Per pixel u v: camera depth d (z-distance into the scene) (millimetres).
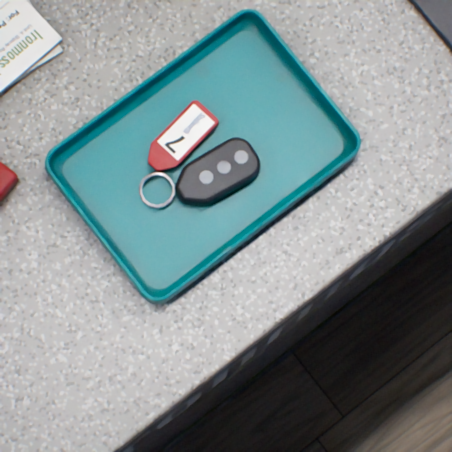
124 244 996
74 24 1033
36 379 979
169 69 1012
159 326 989
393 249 1403
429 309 1931
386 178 1017
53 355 982
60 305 990
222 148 998
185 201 993
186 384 981
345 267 1003
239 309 994
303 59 1034
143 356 984
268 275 999
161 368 983
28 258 996
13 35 1017
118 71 1027
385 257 1429
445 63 1037
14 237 999
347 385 1906
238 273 999
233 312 993
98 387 979
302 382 1904
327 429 1892
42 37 1018
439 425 1899
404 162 1020
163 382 981
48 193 1006
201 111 1007
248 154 998
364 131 1024
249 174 995
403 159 1020
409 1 1046
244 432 1888
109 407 976
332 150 1016
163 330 989
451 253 1948
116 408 976
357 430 1894
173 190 997
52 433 971
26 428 972
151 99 1019
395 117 1027
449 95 1032
